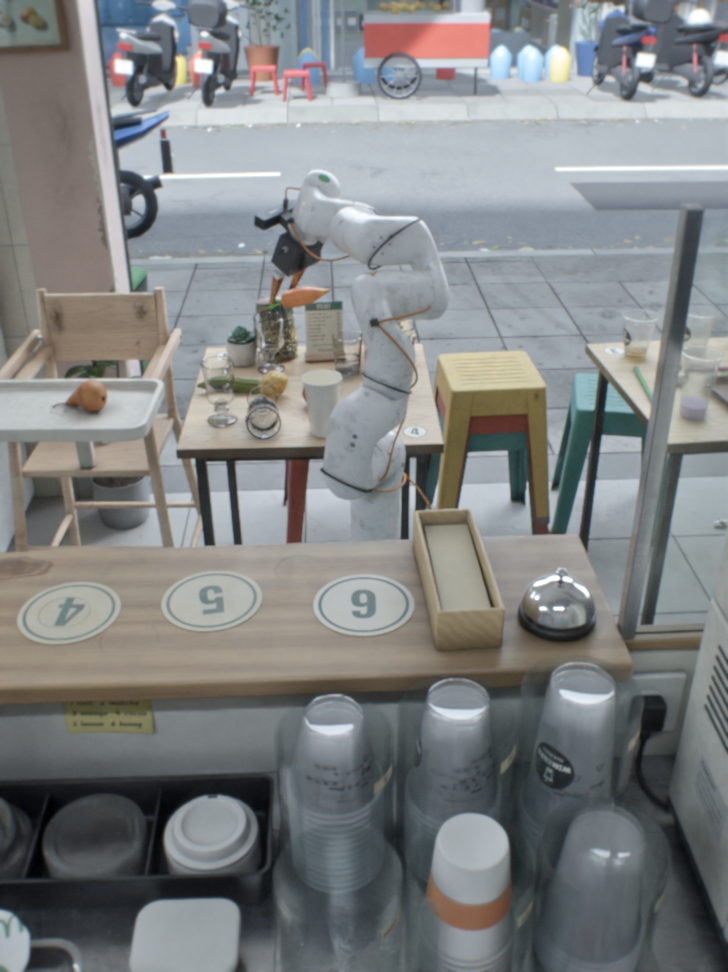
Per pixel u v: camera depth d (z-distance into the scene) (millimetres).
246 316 4960
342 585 1110
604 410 2738
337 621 1053
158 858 989
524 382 2837
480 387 2808
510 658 998
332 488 1722
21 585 1117
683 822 984
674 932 920
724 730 870
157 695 979
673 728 1086
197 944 863
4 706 1038
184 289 5342
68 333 2633
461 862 803
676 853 1000
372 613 1065
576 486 3059
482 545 1090
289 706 1055
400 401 1680
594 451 2802
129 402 2284
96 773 1094
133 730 1062
